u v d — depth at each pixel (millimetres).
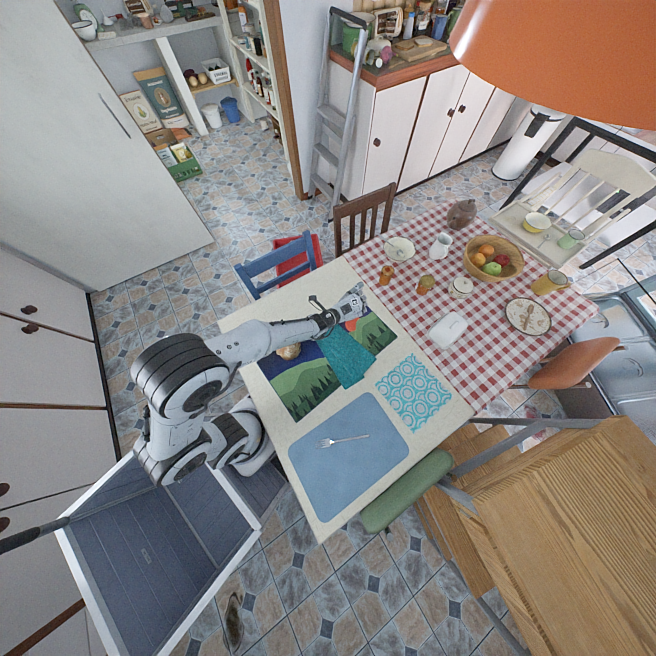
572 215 1923
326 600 1118
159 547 911
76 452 1144
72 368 1367
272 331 465
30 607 766
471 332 926
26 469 941
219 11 2348
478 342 907
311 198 2388
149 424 388
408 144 1899
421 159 2112
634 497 505
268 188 2485
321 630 1075
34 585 798
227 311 1827
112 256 1753
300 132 1849
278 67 1502
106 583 705
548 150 1760
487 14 224
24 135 1108
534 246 1093
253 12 2363
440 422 785
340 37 1517
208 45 2708
